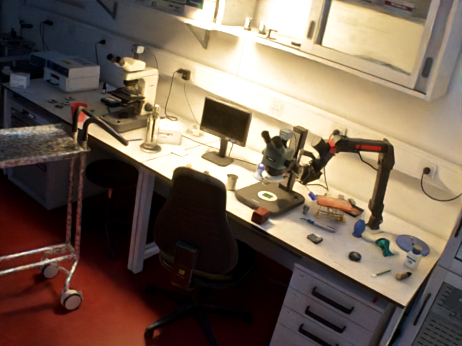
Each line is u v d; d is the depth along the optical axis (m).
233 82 3.008
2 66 3.663
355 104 2.650
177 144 2.958
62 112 3.093
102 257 3.072
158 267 3.099
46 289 2.691
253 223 2.295
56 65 3.452
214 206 2.089
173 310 2.589
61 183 3.415
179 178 2.097
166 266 2.422
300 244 2.204
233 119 2.734
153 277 2.998
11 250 2.930
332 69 2.683
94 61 3.853
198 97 3.297
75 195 3.571
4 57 3.768
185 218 2.192
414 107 2.456
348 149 2.243
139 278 2.961
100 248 3.153
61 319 2.508
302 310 2.290
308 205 2.470
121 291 2.819
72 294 2.552
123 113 3.046
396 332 2.794
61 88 3.442
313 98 2.795
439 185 2.394
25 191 3.556
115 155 3.946
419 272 2.164
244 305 2.923
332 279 2.178
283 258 3.178
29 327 2.401
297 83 2.834
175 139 2.942
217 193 2.053
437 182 2.395
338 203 2.452
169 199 2.204
